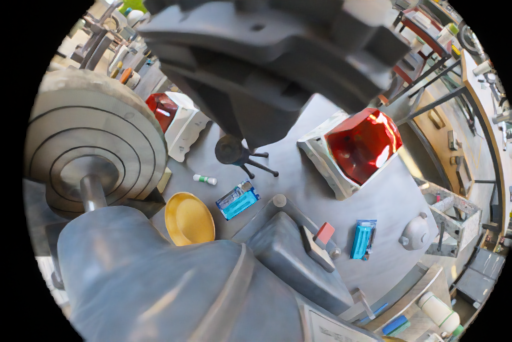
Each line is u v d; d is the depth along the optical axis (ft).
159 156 0.309
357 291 0.570
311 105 0.656
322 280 0.267
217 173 0.733
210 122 0.744
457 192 1.868
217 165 0.733
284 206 0.624
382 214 0.593
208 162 0.743
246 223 0.662
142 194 0.334
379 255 0.587
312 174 0.656
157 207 0.385
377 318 0.640
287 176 0.675
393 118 3.077
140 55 0.861
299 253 0.309
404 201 0.568
